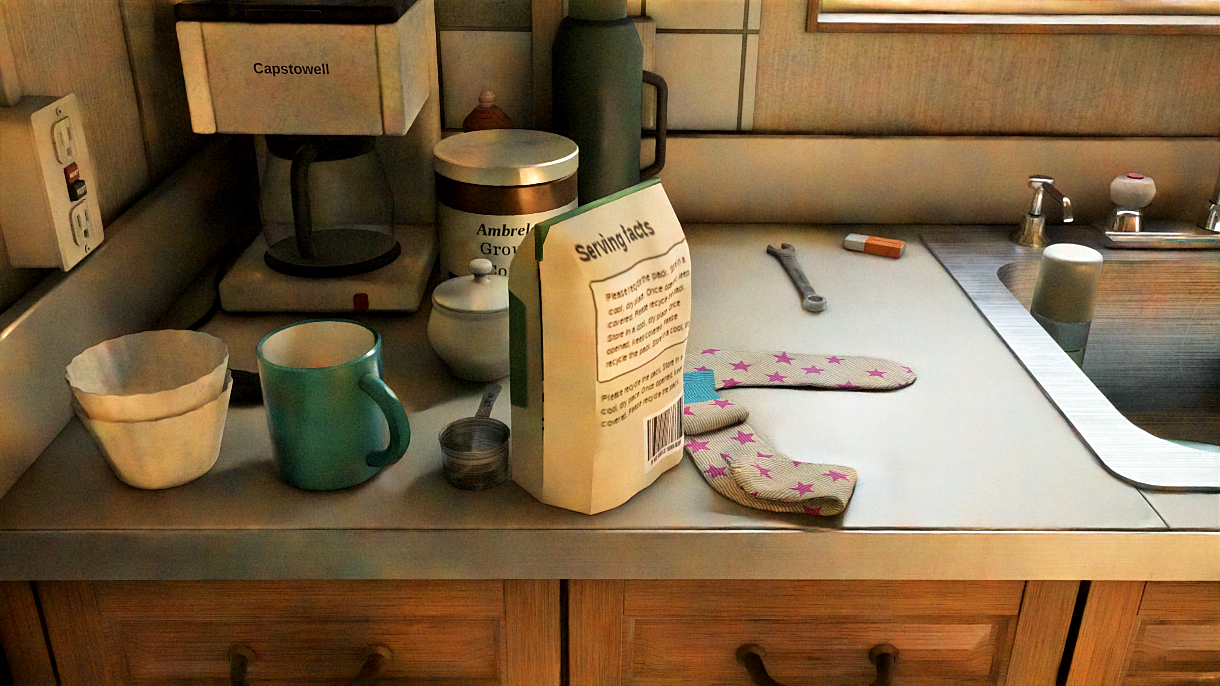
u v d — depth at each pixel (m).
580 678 0.787
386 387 0.713
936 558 0.722
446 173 0.943
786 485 0.733
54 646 0.765
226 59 0.898
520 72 1.202
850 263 1.146
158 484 0.738
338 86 0.909
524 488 0.747
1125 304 1.172
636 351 0.693
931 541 0.716
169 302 1.014
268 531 0.704
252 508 0.724
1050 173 1.235
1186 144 1.223
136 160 1.008
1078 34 1.194
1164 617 0.773
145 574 0.716
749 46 1.194
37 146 0.753
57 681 0.782
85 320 0.846
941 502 0.741
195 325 0.971
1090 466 0.786
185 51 0.895
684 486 0.755
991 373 0.918
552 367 0.689
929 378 0.908
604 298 0.658
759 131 1.239
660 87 1.134
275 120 0.920
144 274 0.957
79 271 0.837
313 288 0.987
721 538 0.712
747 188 1.236
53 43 0.853
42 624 0.759
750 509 0.730
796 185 1.236
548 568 0.720
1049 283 1.072
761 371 0.906
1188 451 0.799
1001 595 0.761
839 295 1.067
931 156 1.224
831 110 1.230
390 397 0.709
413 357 0.931
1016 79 1.219
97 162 0.929
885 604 0.763
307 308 0.995
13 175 0.763
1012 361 0.940
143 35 1.009
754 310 1.031
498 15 1.175
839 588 0.756
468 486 0.744
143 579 0.718
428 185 1.107
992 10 1.244
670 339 0.727
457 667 0.787
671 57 1.197
